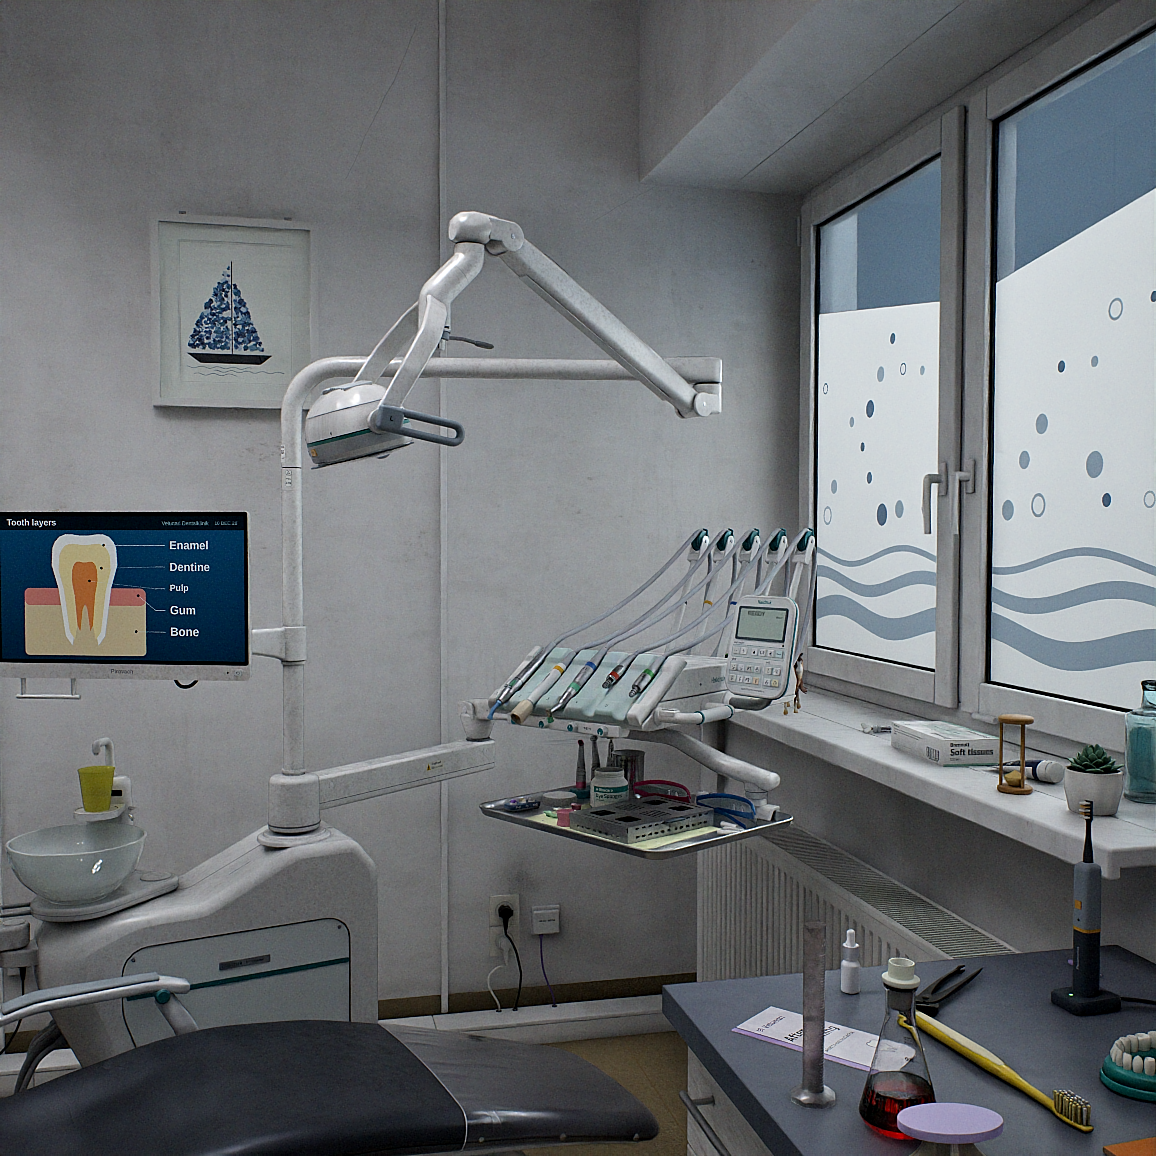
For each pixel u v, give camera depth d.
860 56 2.476
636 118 3.358
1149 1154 1.190
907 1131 1.144
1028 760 2.119
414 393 3.240
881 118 2.841
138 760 3.107
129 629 2.263
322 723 3.213
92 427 3.053
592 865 3.404
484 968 3.340
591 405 3.357
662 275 3.392
